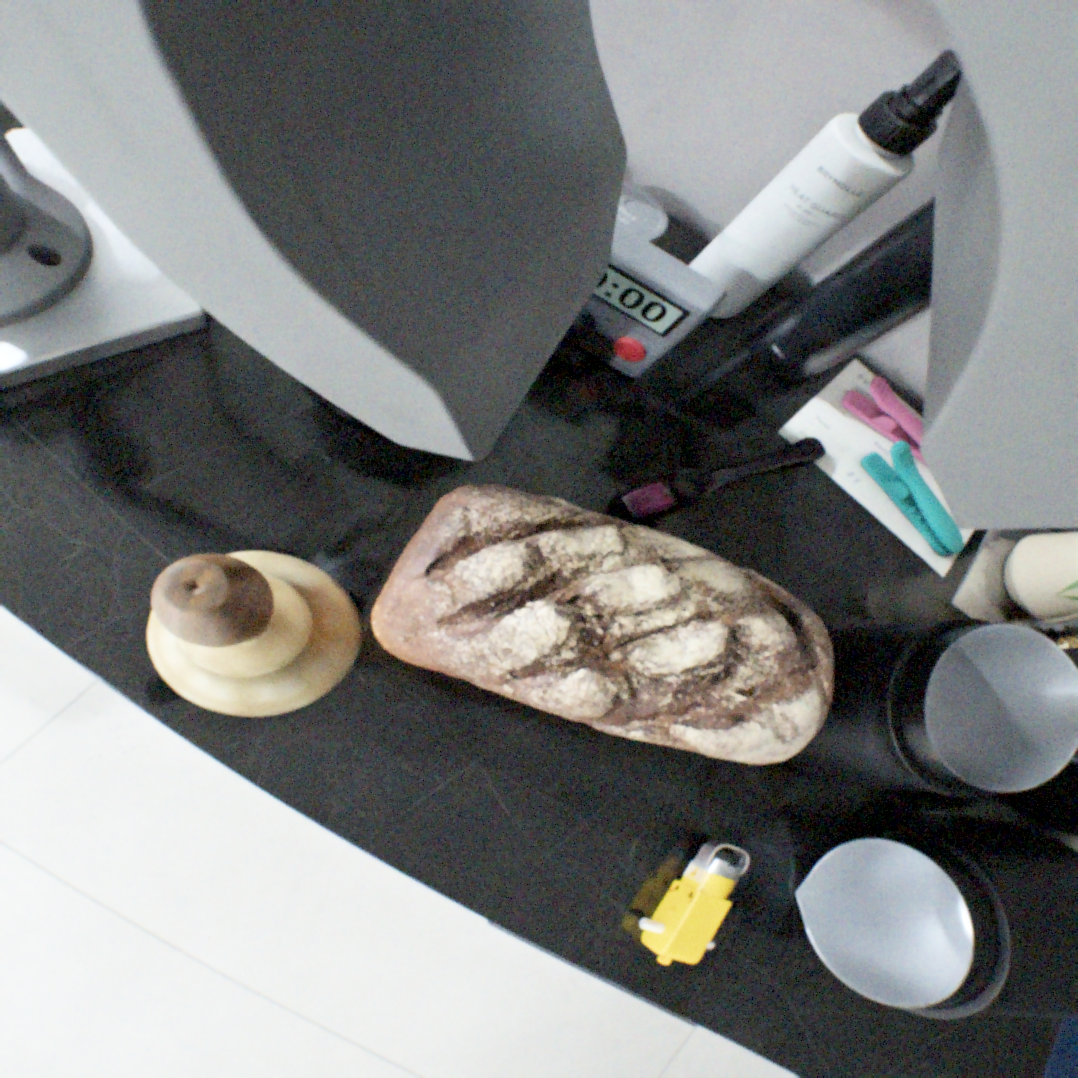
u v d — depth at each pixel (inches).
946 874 9.77
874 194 10.65
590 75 3.39
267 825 36.27
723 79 12.58
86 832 33.10
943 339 2.11
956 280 2.05
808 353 14.17
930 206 10.22
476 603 7.96
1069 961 9.10
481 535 8.41
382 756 10.54
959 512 2.67
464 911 38.12
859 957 11.12
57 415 10.31
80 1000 30.65
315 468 11.49
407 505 11.82
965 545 15.90
